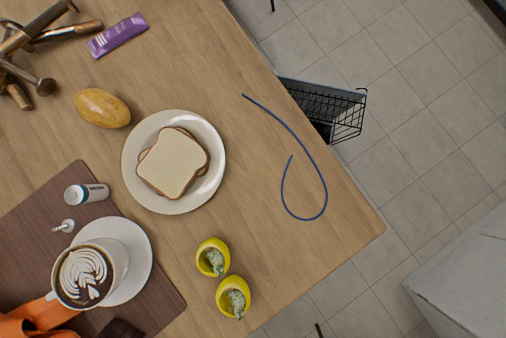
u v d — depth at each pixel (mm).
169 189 352
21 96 384
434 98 1176
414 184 1129
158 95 402
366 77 1189
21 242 372
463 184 1129
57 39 401
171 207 363
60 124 396
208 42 413
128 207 381
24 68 407
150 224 378
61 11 391
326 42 1210
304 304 1069
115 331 337
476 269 883
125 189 384
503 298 741
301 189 384
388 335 1054
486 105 1172
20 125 396
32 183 385
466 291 834
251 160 390
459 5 1233
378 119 1164
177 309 361
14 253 370
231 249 374
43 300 329
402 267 1086
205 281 368
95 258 302
